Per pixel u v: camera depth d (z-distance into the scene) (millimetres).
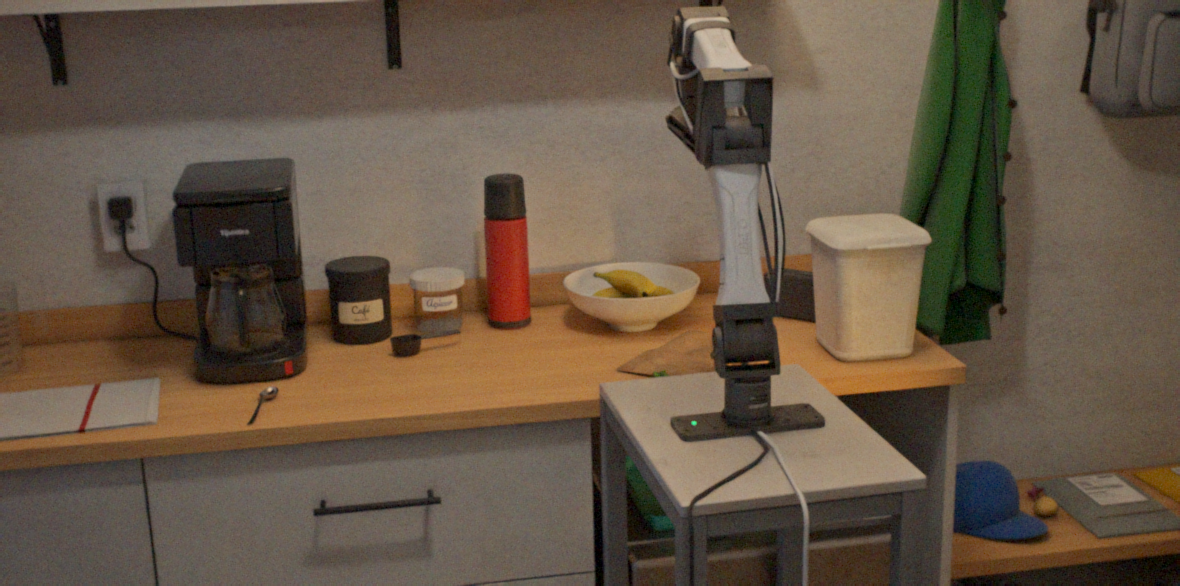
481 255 2528
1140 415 2866
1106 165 2702
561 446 2112
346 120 2421
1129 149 2702
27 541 2004
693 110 2084
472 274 2534
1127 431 2870
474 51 2429
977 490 2603
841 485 1655
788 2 2505
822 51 2540
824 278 2221
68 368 2285
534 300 2554
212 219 2106
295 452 2040
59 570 2024
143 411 2063
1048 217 2709
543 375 2187
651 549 2202
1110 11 2498
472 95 2448
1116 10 2493
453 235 2509
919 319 2562
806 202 2612
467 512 2114
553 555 2158
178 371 2255
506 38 2433
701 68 1811
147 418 2035
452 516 2111
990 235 2507
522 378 2176
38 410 2080
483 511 2118
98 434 1994
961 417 2792
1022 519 2617
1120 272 2769
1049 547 2554
